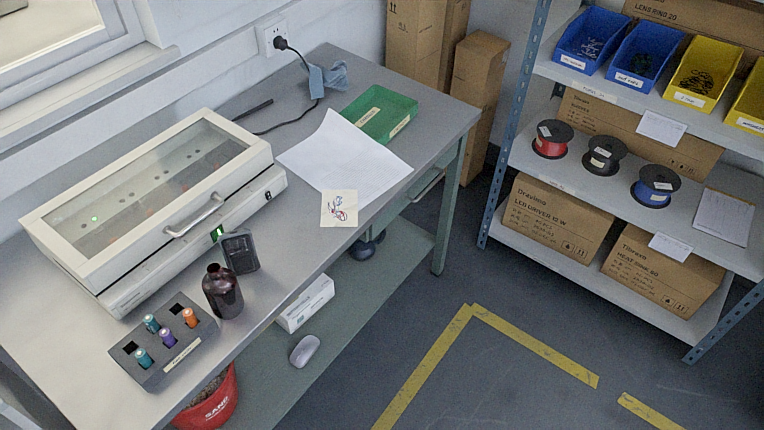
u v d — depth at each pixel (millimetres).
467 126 1412
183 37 1245
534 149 1757
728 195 1627
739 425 1651
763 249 1491
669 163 1692
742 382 1747
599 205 1618
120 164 1100
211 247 1108
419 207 2253
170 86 1251
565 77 1427
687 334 1730
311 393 1695
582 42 1536
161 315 958
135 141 1274
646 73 1432
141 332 934
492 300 1944
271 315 1010
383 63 2039
